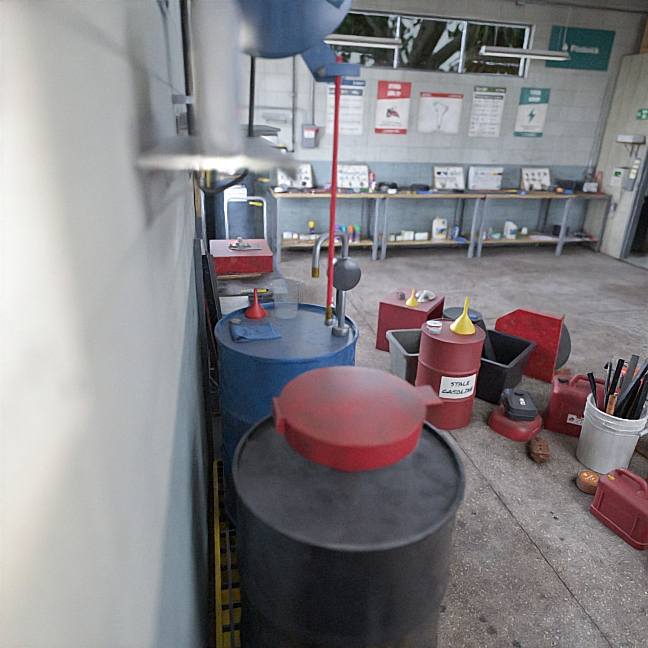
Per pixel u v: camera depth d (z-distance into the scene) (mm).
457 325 3025
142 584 510
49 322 253
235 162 614
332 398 1160
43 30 286
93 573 330
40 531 241
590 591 2055
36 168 246
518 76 6875
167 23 1324
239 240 3394
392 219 7188
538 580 2094
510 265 6714
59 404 262
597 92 7139
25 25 258
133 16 669
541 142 7242
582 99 7129
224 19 569
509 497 2552
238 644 1785
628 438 2638
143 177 683
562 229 7184
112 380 419
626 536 2297
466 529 2341
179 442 1018
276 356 1774
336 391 1190
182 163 601
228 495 2137
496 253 7301
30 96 243
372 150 6746
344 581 1021
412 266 6487
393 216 7174
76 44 359
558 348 3603
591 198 7229
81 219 347
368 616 1066
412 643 1169
